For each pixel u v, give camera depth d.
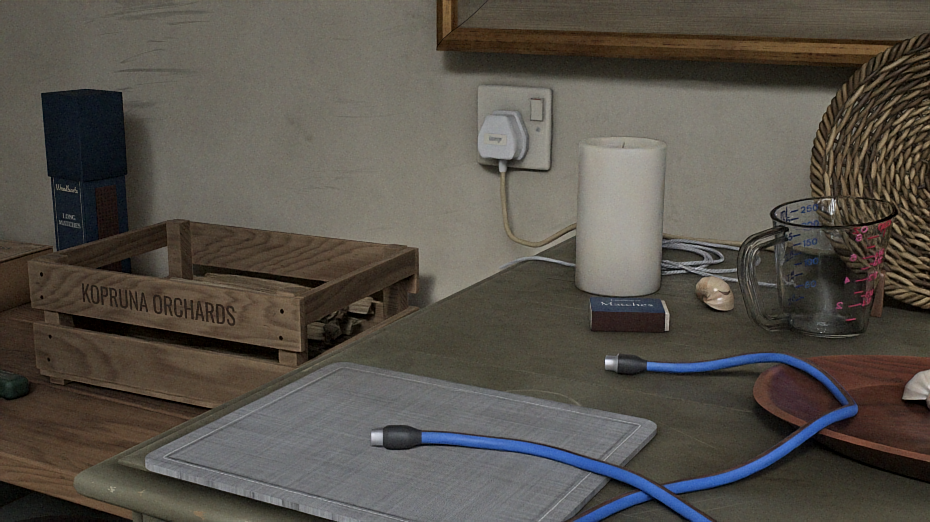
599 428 0.632
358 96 1.327
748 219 1.138
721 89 1.124
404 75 1.292
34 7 1.543
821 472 0.588
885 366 0.696
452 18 1.191
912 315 0.859
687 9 1.090
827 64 1.023
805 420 0.609
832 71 1.071
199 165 1.462
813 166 0.885
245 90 1.403
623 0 1.120
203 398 1.124
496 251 1.282
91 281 1.155
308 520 0.541
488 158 1.252
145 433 1.087
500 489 0.557
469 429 0.630
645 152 0.877
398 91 1.300
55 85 1.554
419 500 0.545
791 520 0.536
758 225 1.135
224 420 0.641
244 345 1.188
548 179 1.233
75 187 1.380
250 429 0.628
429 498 0.547
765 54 1.043
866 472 0.588
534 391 0.700
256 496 0.553
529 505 0.540
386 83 1.305
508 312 0.862
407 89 1.293
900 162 0.896
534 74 1.216
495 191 1.267
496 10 1.183
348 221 1.370
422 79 1.282
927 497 0.561
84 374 1.186
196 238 1.371
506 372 0.733
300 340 1.058
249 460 0.588
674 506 0.531
